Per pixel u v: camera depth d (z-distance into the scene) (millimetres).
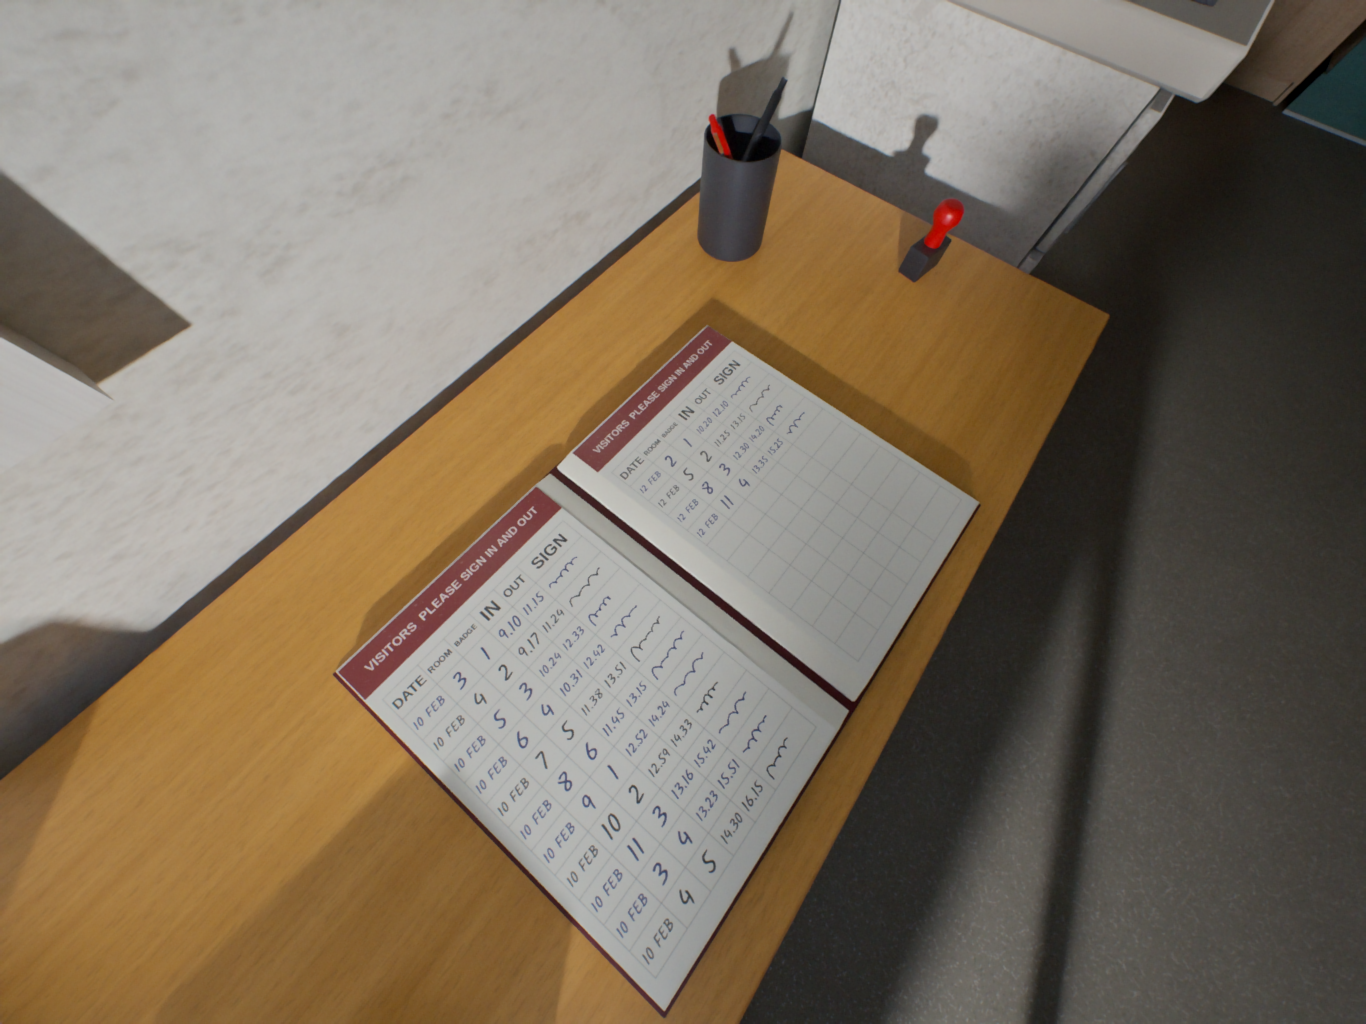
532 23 303
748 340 446
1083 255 1653
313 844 283
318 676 317
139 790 288
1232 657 1141
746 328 451
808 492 376
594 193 431
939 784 1003
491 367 420
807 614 339
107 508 271
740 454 386
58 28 173
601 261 494
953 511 376
